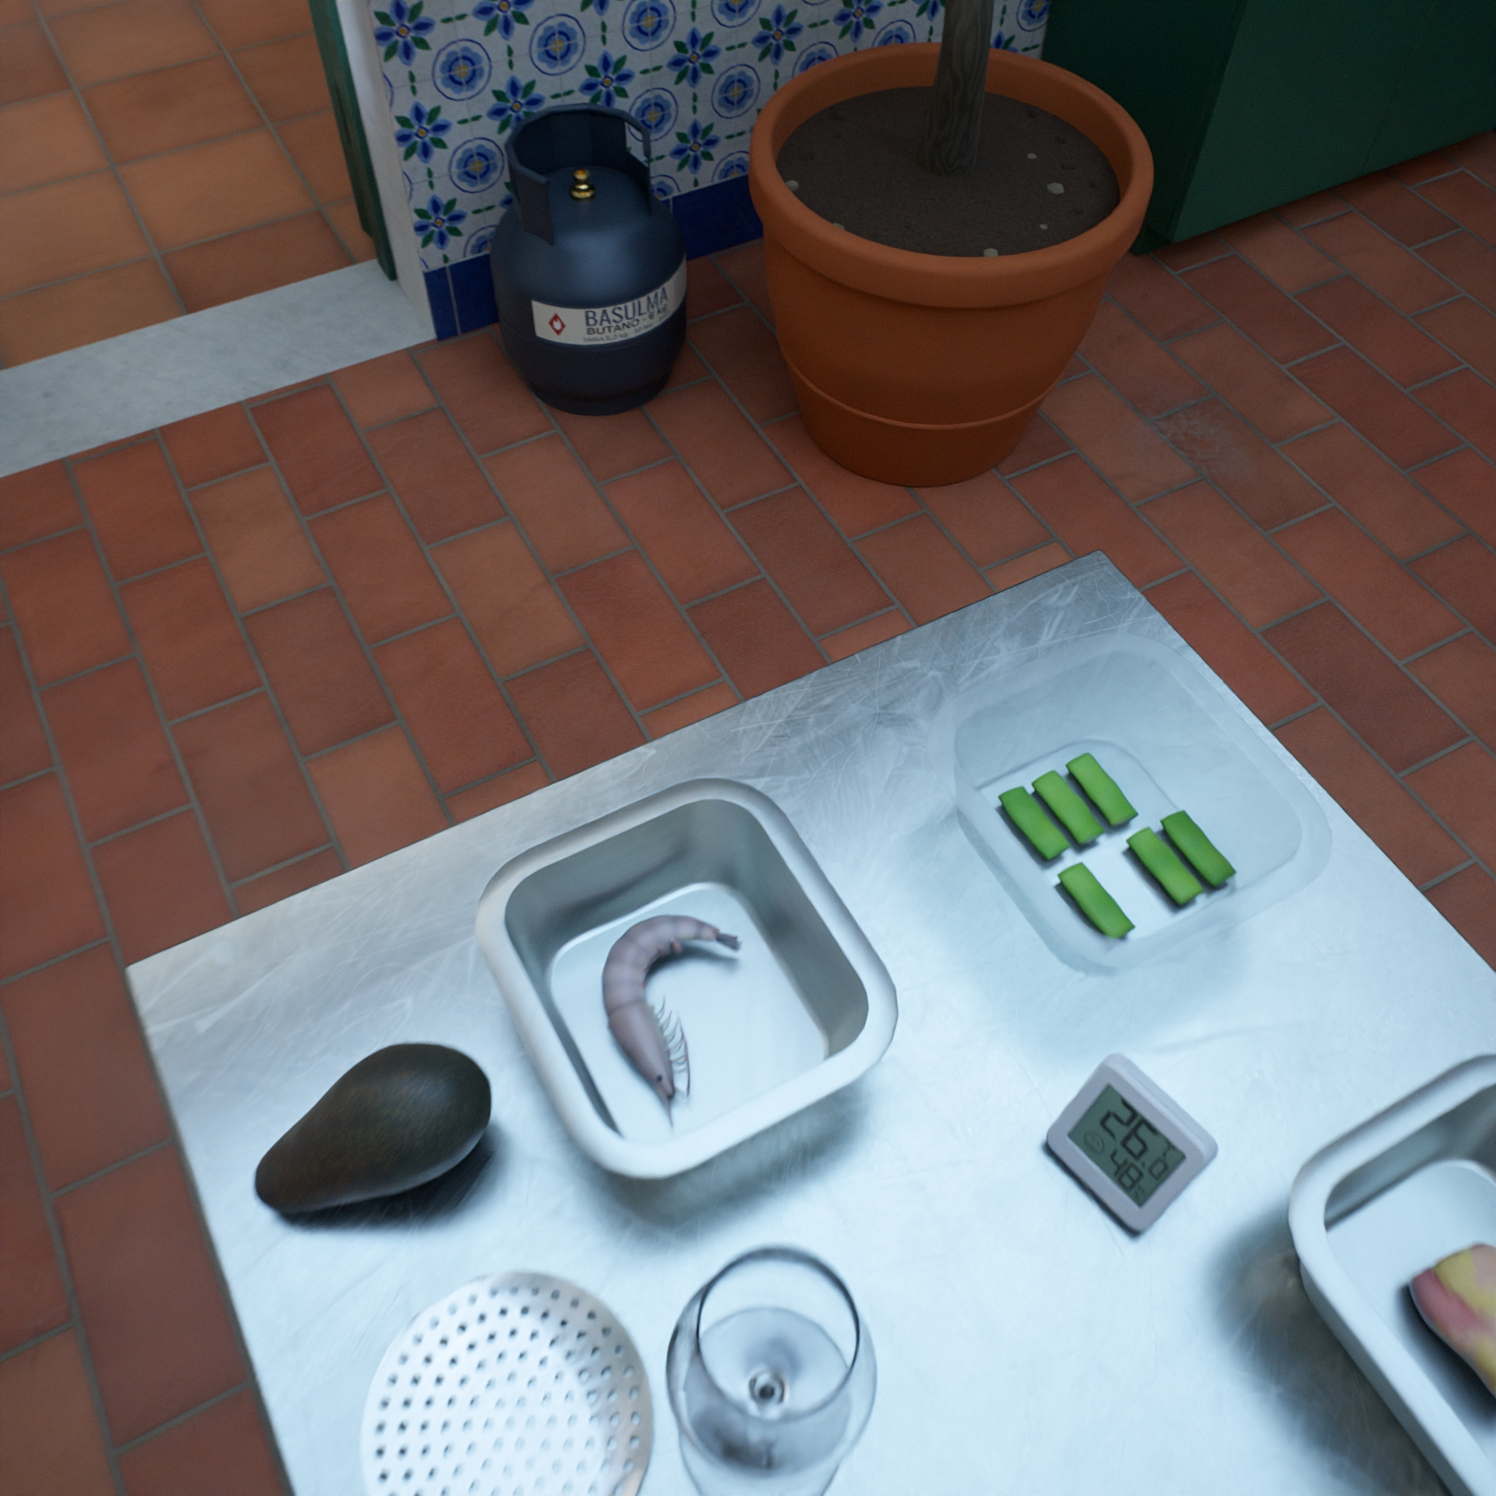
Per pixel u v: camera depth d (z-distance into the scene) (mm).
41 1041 1583
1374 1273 621
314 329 2316
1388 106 2374
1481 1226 634
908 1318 609
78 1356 1391
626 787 769
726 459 2147
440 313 2262
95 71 2769
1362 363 2297
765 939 714
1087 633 837
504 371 2261
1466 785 1810
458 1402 583
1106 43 2314
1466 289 2414
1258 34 2089
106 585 1983
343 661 1908
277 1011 689
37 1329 1405
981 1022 690
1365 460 2163
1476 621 1974
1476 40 2358
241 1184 639
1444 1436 525
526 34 1985
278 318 2332
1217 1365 599
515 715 1858
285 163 2593
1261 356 2304
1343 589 2006
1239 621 1969
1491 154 2656
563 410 2204
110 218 2488
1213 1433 584
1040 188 1864
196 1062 673
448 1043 680
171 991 695
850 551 2038
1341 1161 586
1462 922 1693
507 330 2116
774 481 2121
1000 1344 603
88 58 2797
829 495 2105
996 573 2016
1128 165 1846
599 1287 615
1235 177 2314
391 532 2050
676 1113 660
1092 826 746
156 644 1922
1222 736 794
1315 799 769
